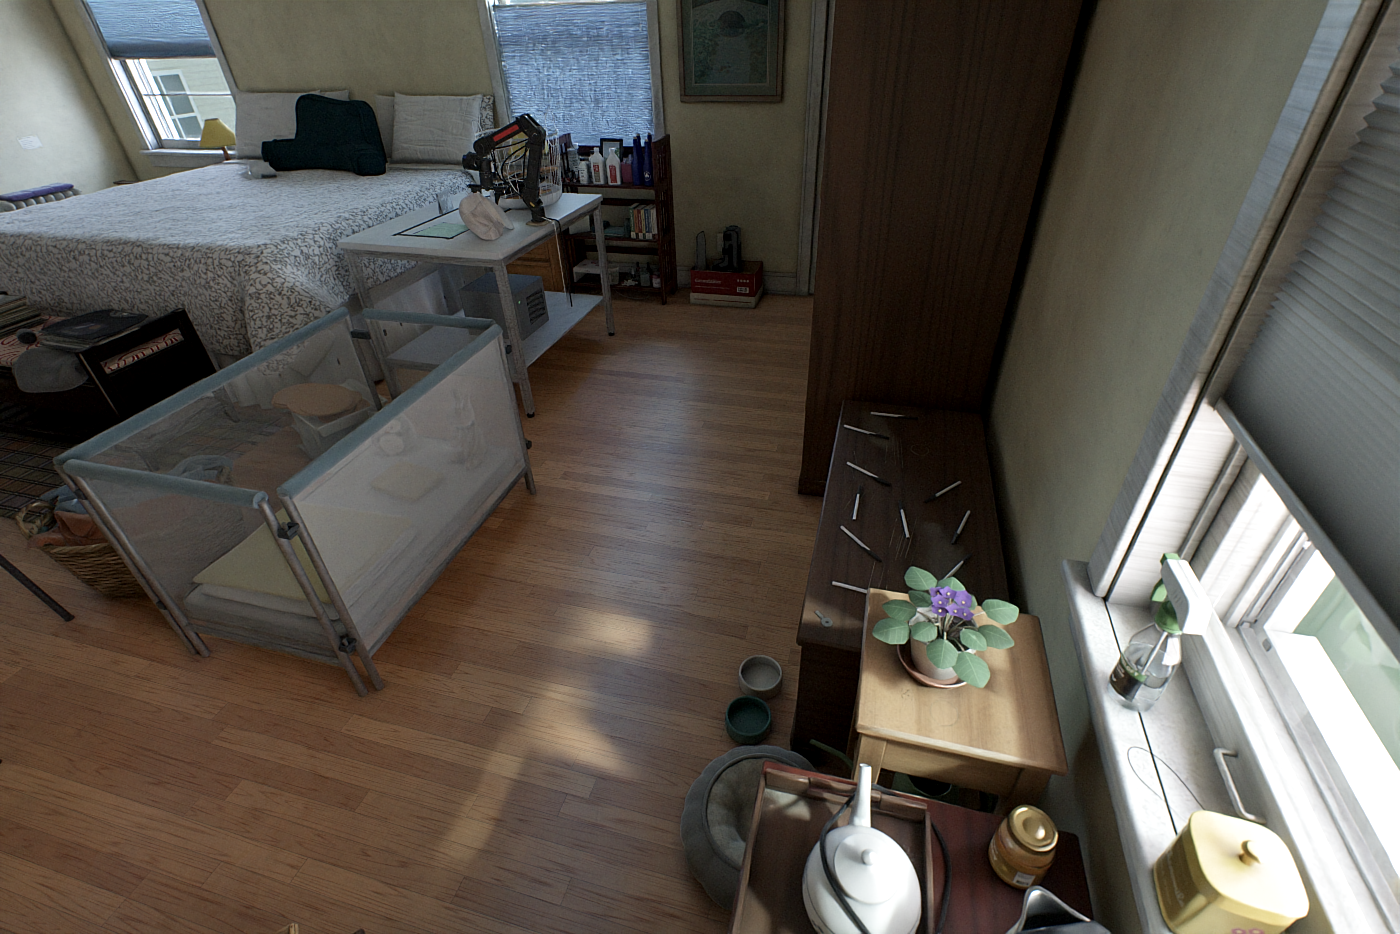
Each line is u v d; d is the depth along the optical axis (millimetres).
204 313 2875
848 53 1703
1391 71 598
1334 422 602
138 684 1890
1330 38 627
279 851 1499
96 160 4932
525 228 2915
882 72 1707
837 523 1665
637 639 1978
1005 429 1911
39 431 2841
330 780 1636
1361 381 576
